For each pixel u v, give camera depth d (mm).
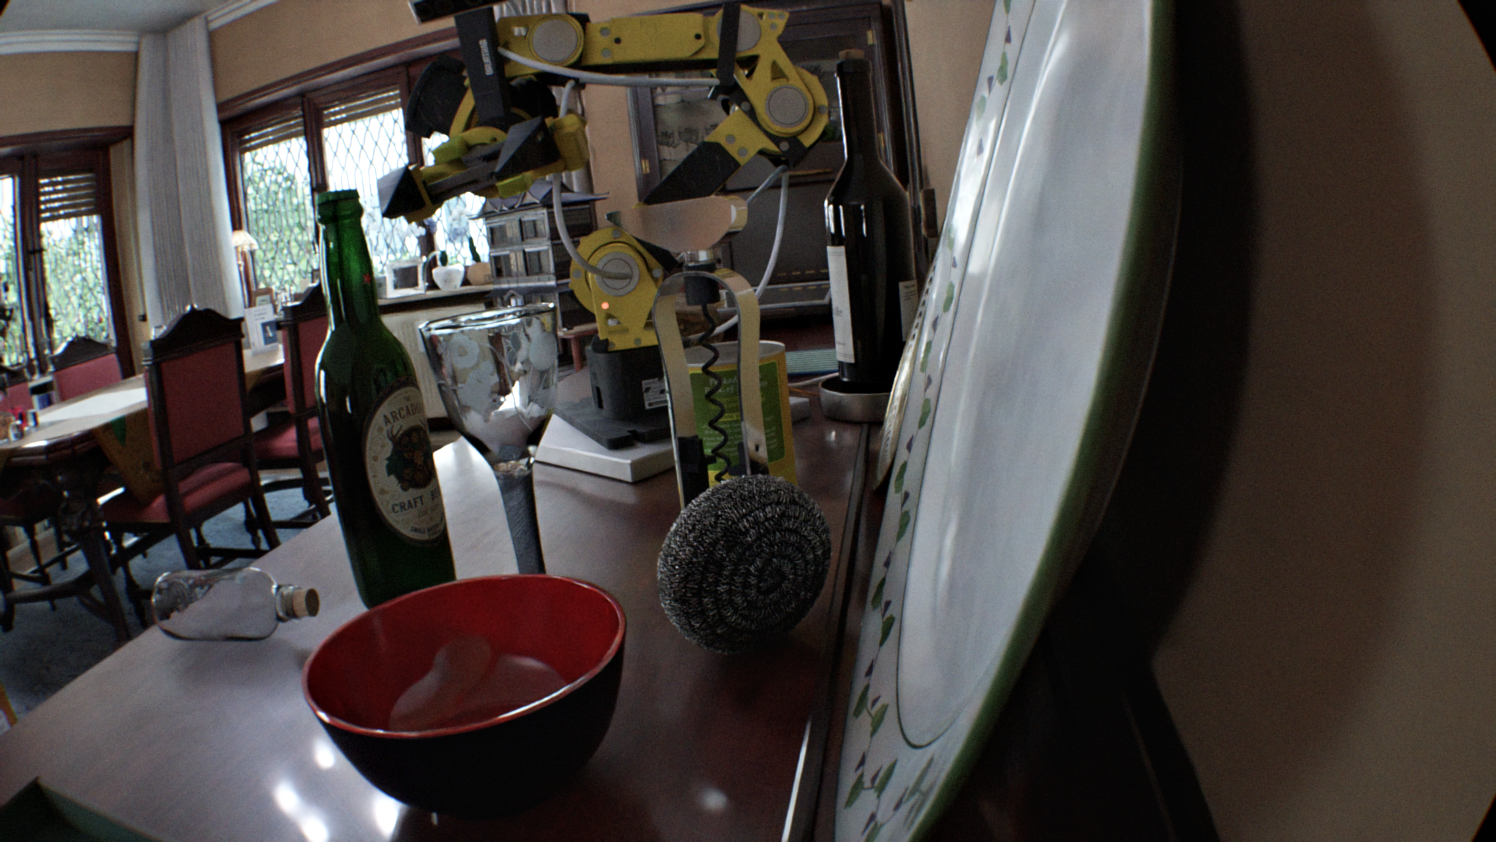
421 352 4734
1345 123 97
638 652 373
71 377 3185
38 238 3763
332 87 4596
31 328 3770
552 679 323
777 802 263
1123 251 81
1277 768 131
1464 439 74
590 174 4206
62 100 3601
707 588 332
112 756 291
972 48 595
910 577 312
